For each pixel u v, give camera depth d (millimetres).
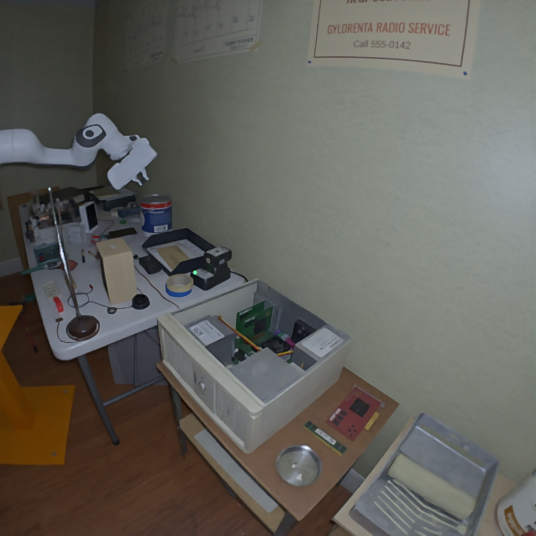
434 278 677
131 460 1149
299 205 942
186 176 1391
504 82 426
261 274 1175
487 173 518
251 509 799
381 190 724
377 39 588
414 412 803
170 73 1269
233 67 968
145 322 932
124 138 971
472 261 594
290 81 819
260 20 812
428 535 446
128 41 1517
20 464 984
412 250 705
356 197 784
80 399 1386
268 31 808
